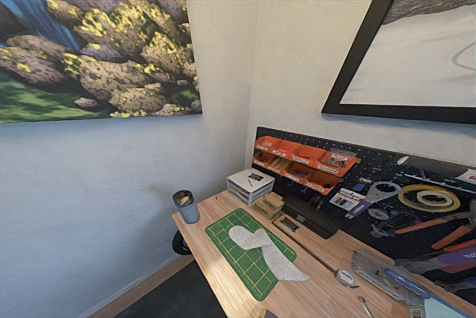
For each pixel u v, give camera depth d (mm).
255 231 600
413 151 367
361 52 343
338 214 593
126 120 436
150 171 586
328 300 400
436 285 414
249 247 525
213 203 764
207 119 618
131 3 300
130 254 803
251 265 479
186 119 557
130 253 798
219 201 780
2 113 278
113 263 757
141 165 548
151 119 478
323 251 499
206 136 667
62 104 319
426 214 384
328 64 417
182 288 1002
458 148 314
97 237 606
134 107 405
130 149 490
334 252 496
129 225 679
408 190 363
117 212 598
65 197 450
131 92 383
